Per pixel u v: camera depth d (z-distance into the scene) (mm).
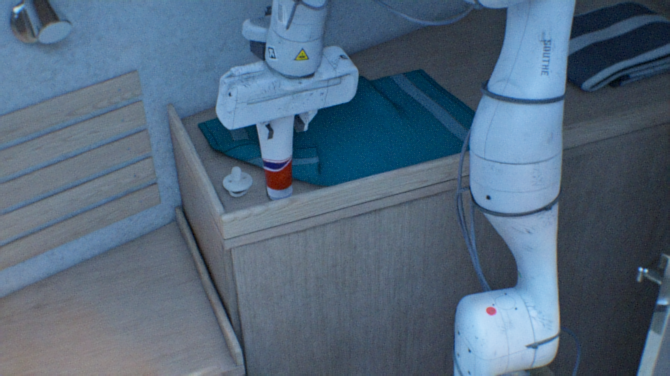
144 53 1424
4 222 1409
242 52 1541
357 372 1548
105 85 1400
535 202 886
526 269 952
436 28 1771
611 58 1572
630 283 1704
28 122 1351
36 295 1479
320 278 1385
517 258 955
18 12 1248
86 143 1430
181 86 1498
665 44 1594
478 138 883
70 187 1461
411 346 1564
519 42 865
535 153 862
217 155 1432
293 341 1443
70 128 1399
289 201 1265
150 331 1405
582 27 1669
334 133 1465
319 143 1443
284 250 1324
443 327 1567
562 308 1668
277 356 1448
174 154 1543
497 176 878
